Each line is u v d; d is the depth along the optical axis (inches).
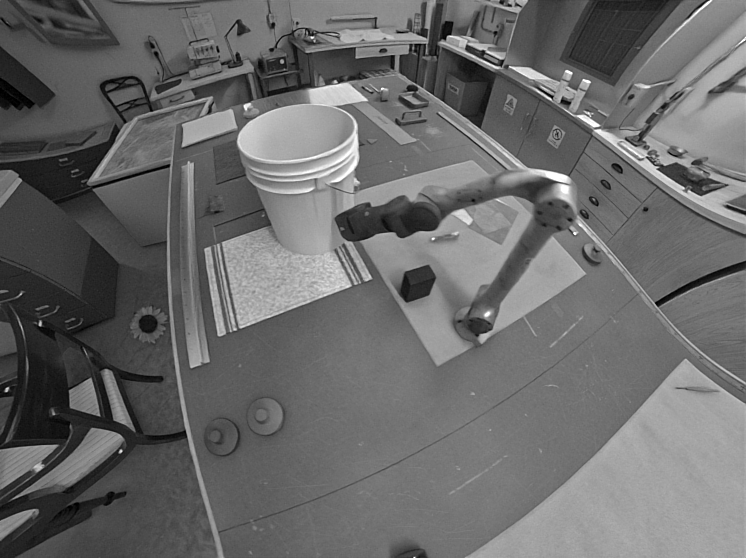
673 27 52.98
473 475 22.09
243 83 109.72
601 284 33.53
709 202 46.45
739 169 53.39
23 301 47.72
